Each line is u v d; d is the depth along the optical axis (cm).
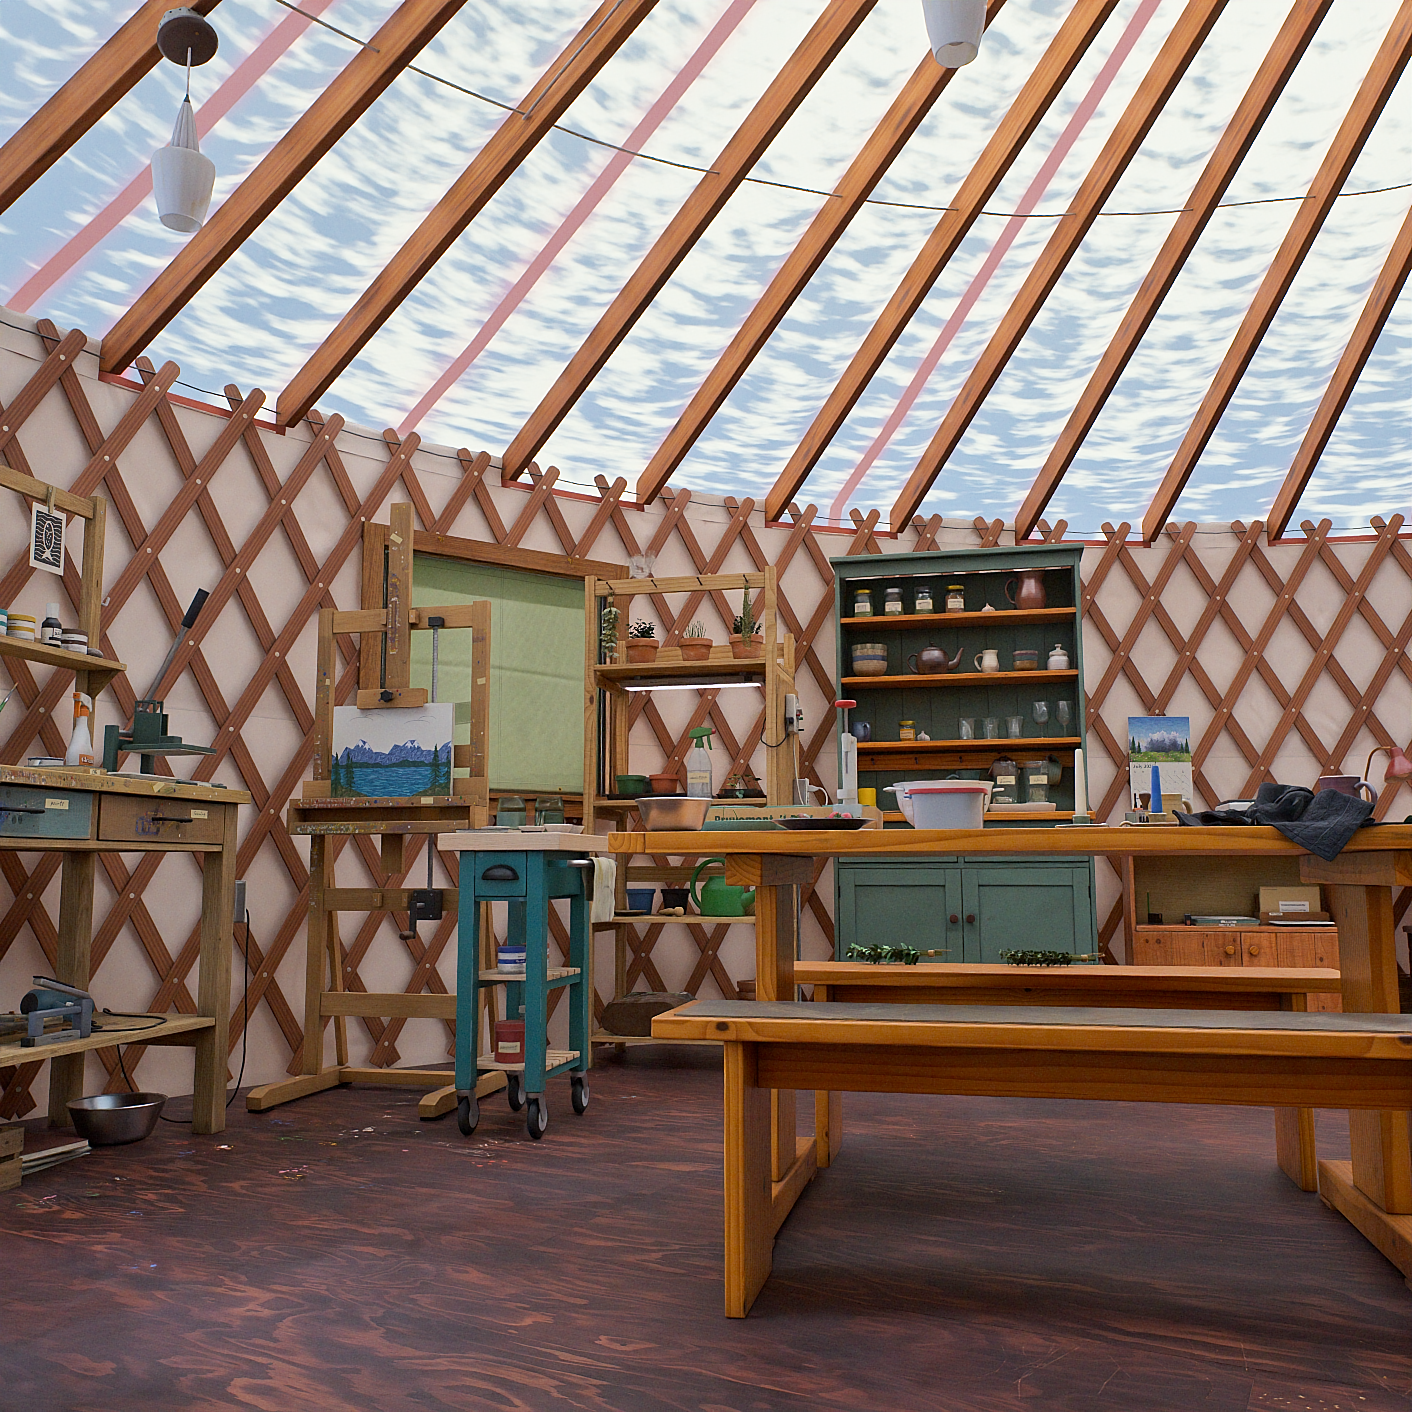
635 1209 257.4
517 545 492.1
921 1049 203.5
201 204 283.3
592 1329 189.9
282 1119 352.3
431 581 467.1
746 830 249.4
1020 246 443.1
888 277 448.0
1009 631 531.9
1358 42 384.1
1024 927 478.6
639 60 350.9
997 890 482.4
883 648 526.0
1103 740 576.3
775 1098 248.4
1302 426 533.2
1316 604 582.8
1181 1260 222.8
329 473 448.1
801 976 297.6
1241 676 578.6
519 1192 271.3
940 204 423.6
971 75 380.1
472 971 331.5
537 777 485.7
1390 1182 223.1
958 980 289.6
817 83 372.7
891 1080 204.0
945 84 370.5
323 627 407.8
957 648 535.9
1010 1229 242.3
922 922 487.2
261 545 422.3
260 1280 213.1
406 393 449.6
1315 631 578.6
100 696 380.4
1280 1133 290.1
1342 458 547.5
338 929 408.3
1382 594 578.3
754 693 543.4
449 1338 186.4
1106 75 386.7
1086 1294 205.1
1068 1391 166.9
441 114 347.5
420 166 361.4
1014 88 388.4
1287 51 378.6
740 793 445.5
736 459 526.0
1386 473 554.8
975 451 538.8
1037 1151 309.7
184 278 364.1
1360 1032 180.0
